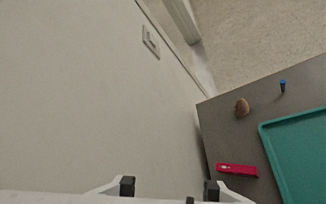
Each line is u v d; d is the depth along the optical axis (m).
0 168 0.143
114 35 0.376
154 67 0.505
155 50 0.540
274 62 1.508
